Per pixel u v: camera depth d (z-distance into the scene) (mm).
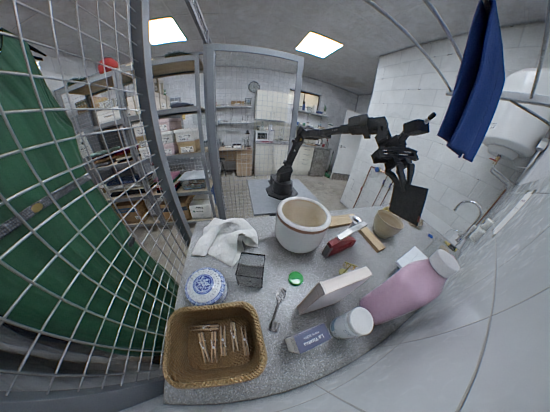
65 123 124
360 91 2672
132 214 1404
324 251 464
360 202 2119
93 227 226
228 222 527
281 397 132
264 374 180
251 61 1989
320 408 80
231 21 867
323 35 1021
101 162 931
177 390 124
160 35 831
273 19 853
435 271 149
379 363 129
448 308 132
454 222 736
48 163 103
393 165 251
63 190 141
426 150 954
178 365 147
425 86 739
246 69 2285
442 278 137
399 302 188
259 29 1039
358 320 199
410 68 797
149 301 408
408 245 512
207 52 670
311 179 3590
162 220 1555
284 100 2659
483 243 216
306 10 674
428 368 56
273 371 186
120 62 1030
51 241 108
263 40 1285
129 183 1299
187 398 117
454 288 180
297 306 316
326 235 570
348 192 2405
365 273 222
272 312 306
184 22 746
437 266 147
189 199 1686
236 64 2105
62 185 140
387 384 73
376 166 1708
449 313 116
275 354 218
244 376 140
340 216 665
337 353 211
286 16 792
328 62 1698
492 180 396
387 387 68
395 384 65
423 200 190
